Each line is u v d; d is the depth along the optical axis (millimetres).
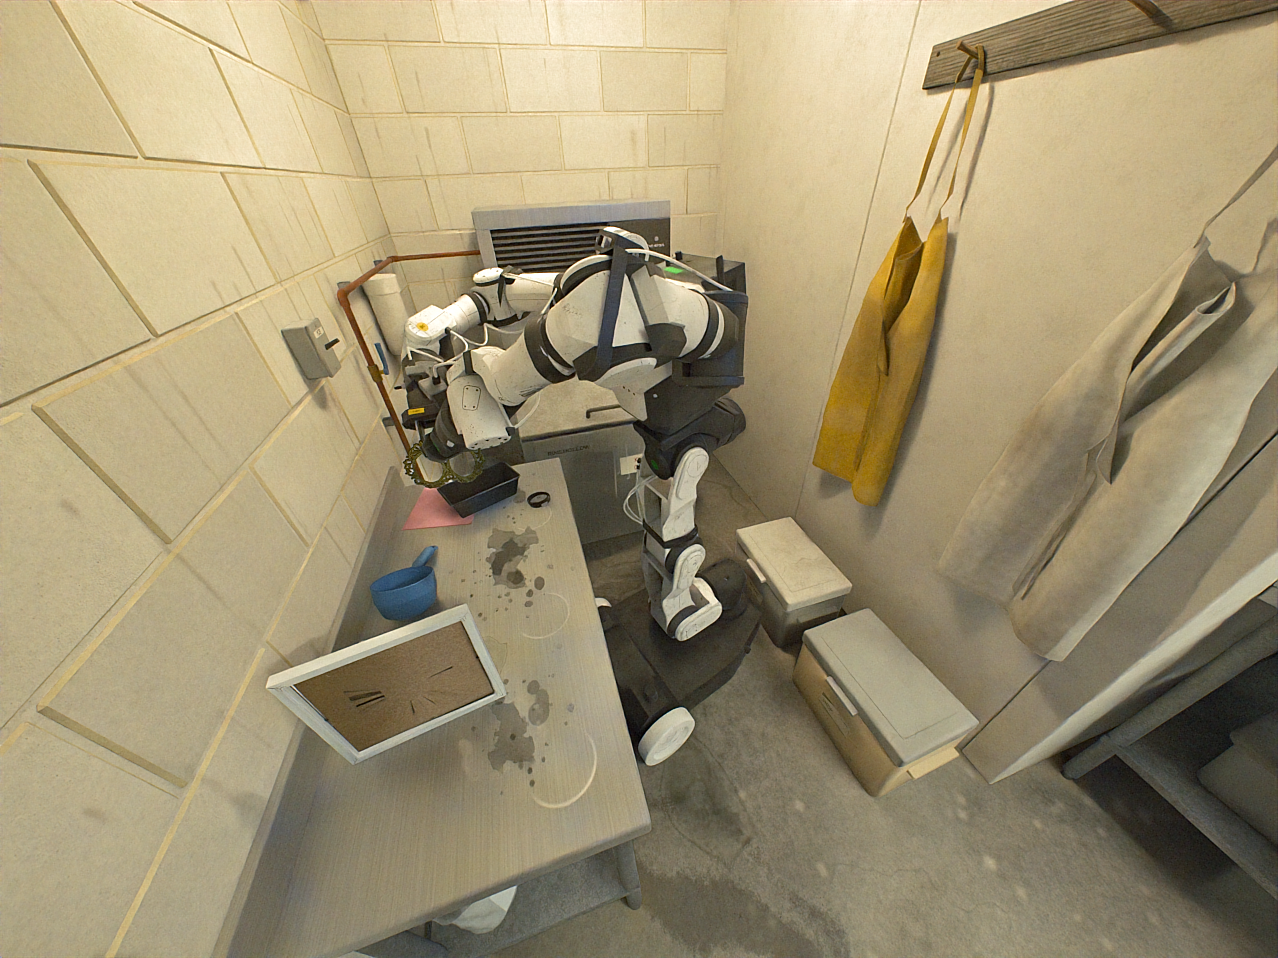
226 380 669
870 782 1243
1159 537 767
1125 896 1076
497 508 1219
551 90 1729
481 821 617
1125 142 745
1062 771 1291
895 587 1490
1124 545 804
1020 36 841
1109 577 837
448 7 1523
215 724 527
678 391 847
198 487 574
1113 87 746
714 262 847
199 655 525
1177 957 990
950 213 1057
